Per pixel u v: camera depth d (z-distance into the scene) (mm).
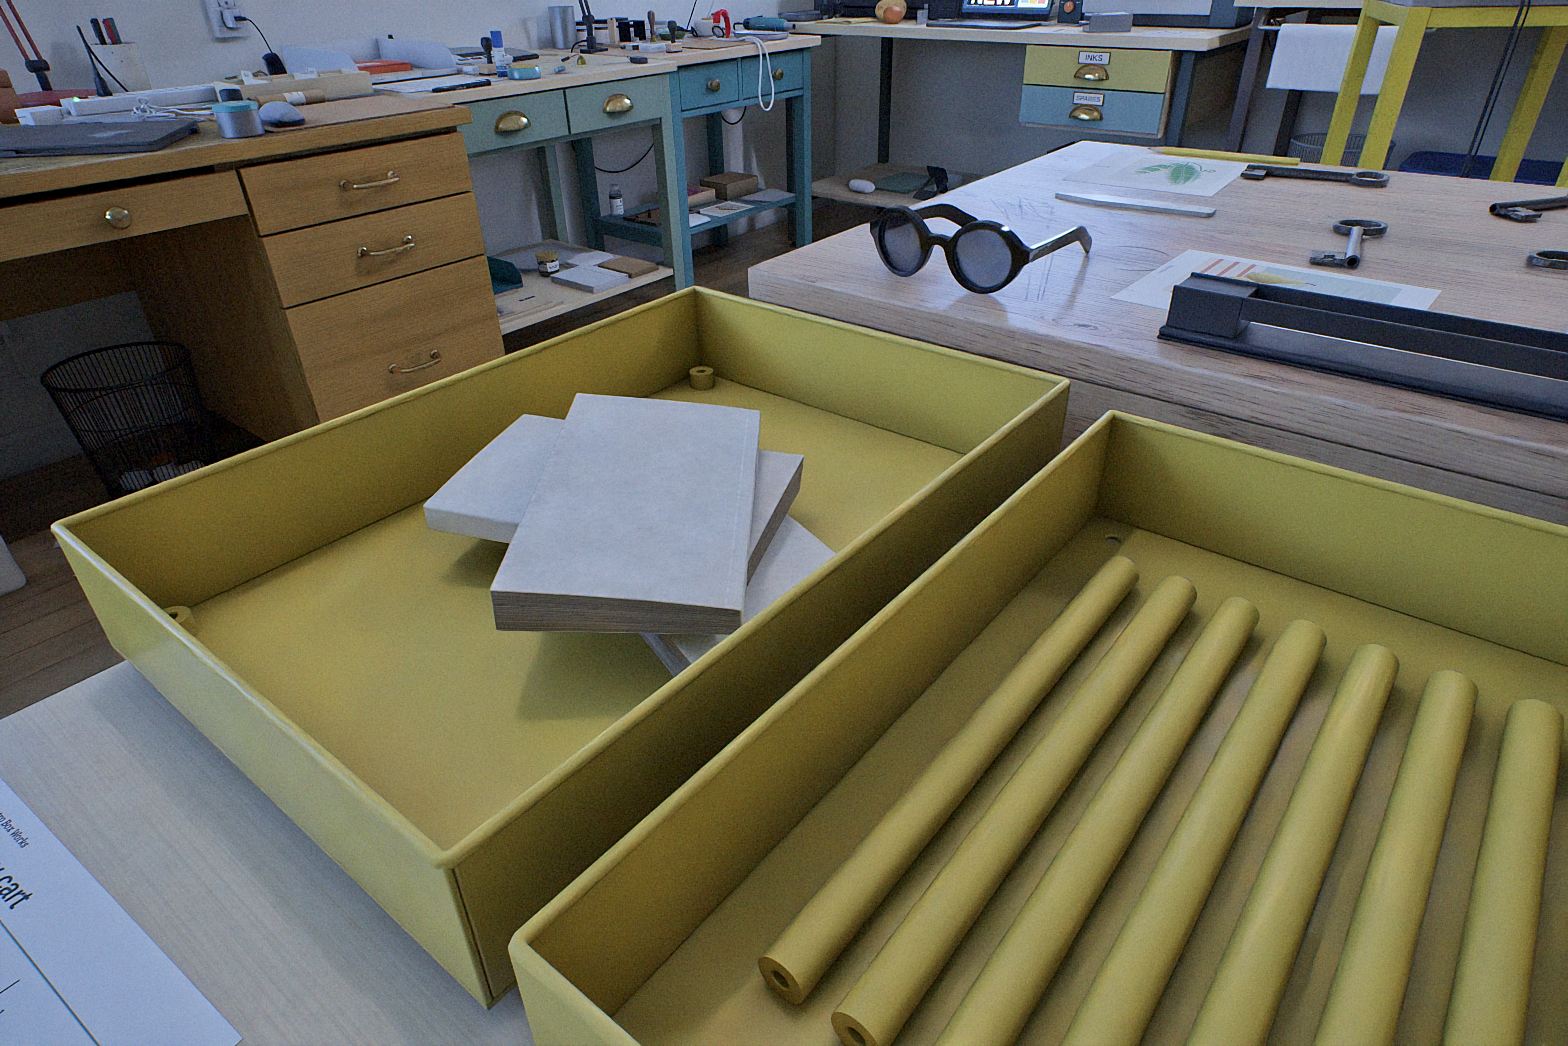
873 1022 285
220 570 485
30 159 1432
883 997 291
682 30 3152
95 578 408
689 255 2953
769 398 688
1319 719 415
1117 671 417
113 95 1783
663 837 296
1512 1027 282
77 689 451
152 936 338
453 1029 307
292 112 1640
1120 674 416
